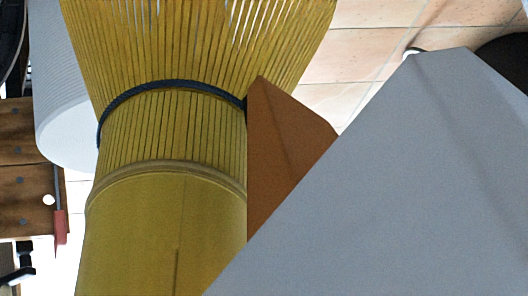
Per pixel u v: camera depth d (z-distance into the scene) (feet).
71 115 3.056
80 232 12.173
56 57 3.099
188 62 0.488
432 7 8.294
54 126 3.109
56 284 14.166
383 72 9.351
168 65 0.487
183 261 0.403
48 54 3.137
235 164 0.461
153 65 0.489
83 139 3.249
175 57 0.489
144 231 0.413
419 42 8.879
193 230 0.416
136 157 0.448
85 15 0.538
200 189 0.435
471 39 8.997
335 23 8.274
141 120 0.466
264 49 0.516
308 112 0.421
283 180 0.303
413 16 8.387
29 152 4.895
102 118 0.495
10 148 4.880
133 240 0.410
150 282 0.392
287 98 0.416
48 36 3.159
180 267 0.400
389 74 9.416
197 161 0.446
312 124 0.401
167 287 0.391
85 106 3.016
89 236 0.434
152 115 0.466
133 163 0.443
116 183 0.442
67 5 0.571
